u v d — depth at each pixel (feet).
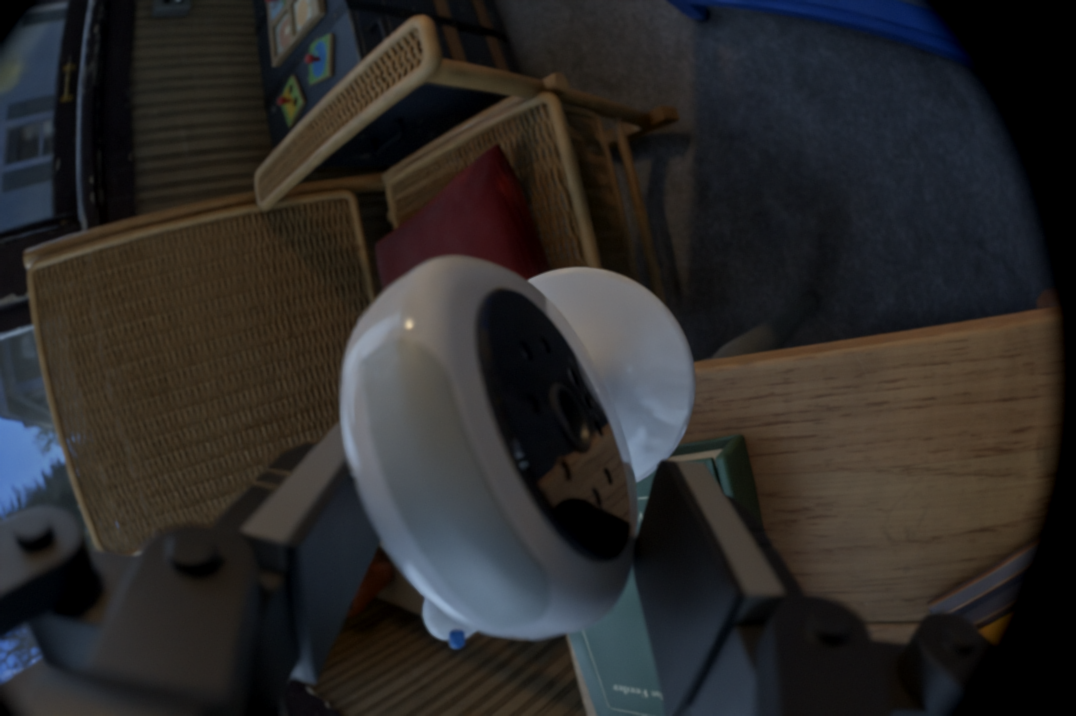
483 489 0.173
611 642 0.909
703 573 0.178
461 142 2.434
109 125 2.990
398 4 2.780
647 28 2.766
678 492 0.226
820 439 0.648
